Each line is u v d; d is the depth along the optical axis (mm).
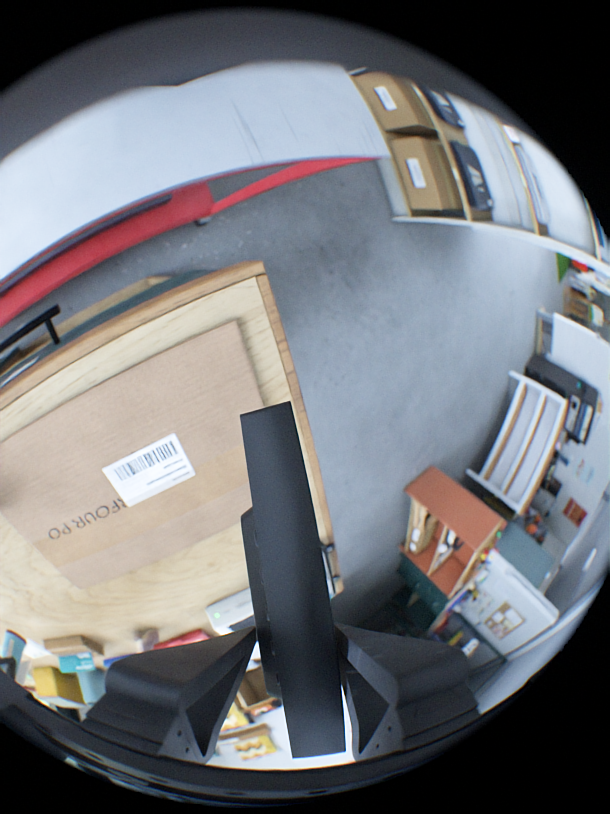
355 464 1818
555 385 2259
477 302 1809
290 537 105
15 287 671
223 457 315
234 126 203
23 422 228
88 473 266
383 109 792
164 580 361
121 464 276
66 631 341
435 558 2047
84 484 268
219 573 392
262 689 1832
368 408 1680
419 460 2141
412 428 1937
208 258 1080
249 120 203
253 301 270
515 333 2312
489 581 2094
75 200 187
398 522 2410
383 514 2222
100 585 327
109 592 337
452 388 1999
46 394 229
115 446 268
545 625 1023
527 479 2192
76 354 229
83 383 240
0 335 865
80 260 731
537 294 2443
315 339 1384
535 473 1954
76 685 381
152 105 165
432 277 1530
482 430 2570
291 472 116
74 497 268
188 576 373
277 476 117
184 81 155
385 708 52
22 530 255
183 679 50
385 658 55
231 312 267
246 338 282
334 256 1259
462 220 910
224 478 326
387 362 1612
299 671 78
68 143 155
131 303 345
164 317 247
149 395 263
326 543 458
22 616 299
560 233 539
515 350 2425
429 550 2439
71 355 227
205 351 268
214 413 293
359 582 2644
